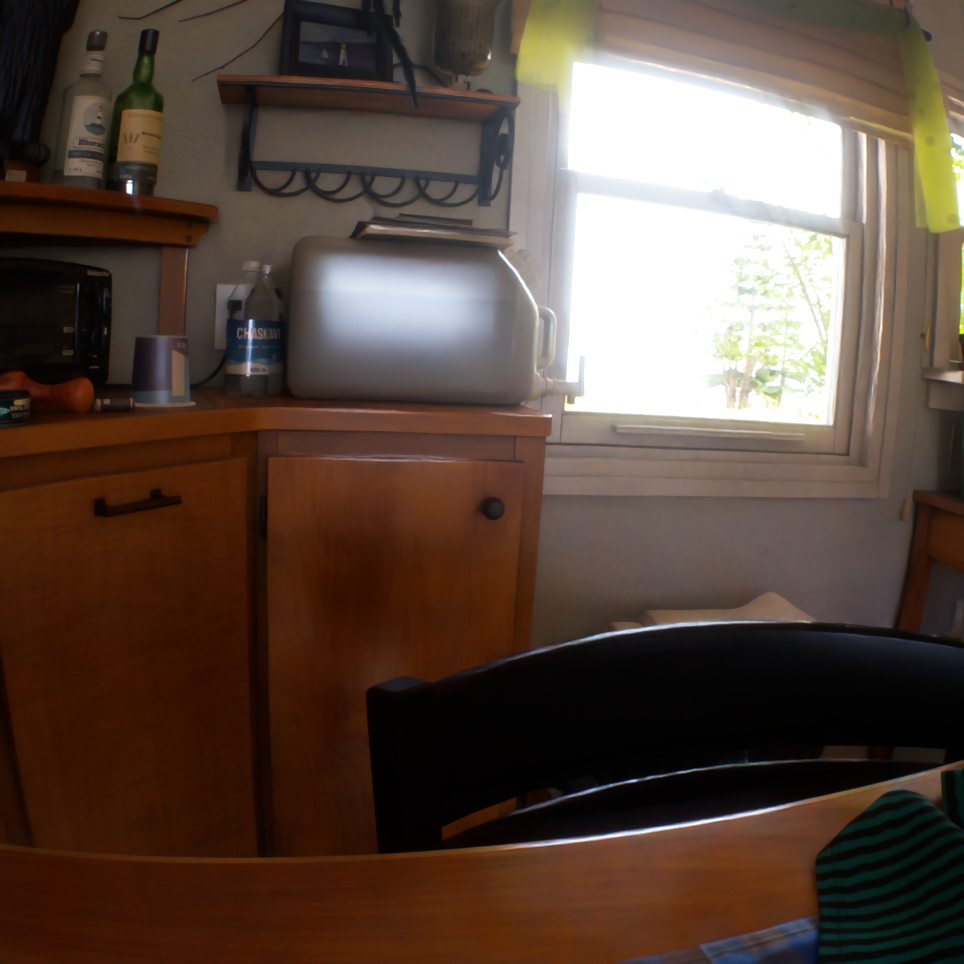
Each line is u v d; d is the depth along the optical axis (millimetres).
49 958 224
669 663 470
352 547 1111
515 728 424
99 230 1130
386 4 1320
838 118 1484
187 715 999
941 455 1783
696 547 1661
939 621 1881
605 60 1358
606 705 456
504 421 1127
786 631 486
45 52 1024
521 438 1158
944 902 250
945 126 1621
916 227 1656
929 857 278
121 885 278
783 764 497
